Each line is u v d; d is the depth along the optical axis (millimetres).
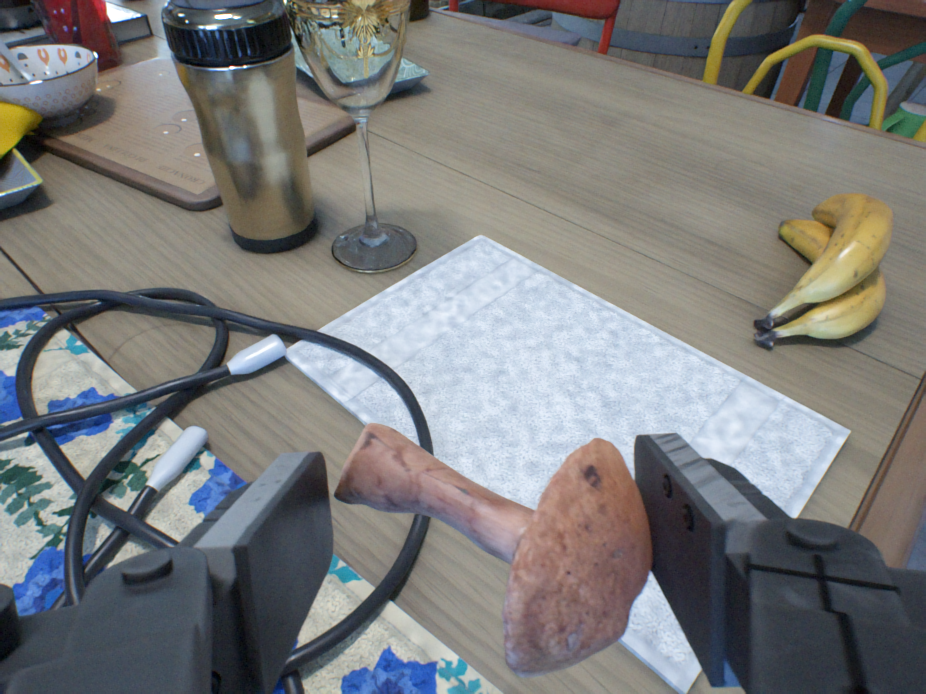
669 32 1464
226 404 366
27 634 65
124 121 639
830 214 461
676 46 1477
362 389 370
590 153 623
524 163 605
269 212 457
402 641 262
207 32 366
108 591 63
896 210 547
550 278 457
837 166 609
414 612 275
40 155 603
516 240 502
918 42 1177
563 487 84
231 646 72
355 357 386
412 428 349
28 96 572
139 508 299
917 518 319
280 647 83
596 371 385
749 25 1459
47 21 826
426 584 285
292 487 92
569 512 84
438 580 286
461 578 287
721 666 75
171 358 394
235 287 450
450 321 419
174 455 319
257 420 357
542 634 83
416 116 687
